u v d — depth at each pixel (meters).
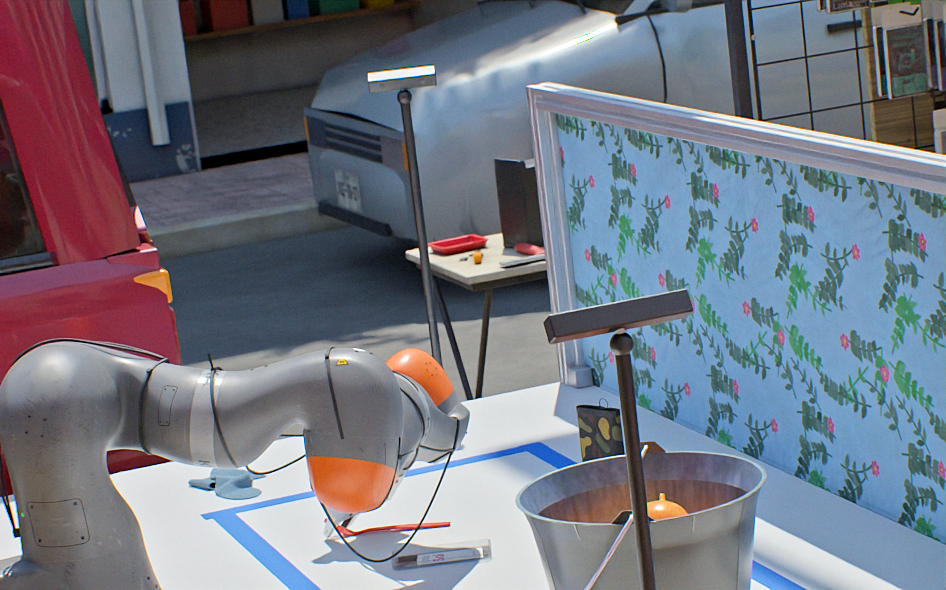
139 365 3.626
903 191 3.629
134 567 3.637
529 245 6.534
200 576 3.990
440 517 4.147
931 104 4.823
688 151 4.291
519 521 4.071
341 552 4.024
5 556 4.232
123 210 4.828
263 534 4.175
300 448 4.692
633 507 2.958
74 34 4.814
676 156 4.340
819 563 3.685
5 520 4.452
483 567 3.860
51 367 3.559
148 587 3.658
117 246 4.821
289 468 4.563
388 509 4.229
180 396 3.552
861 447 3.894
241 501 4.387
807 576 3.635
